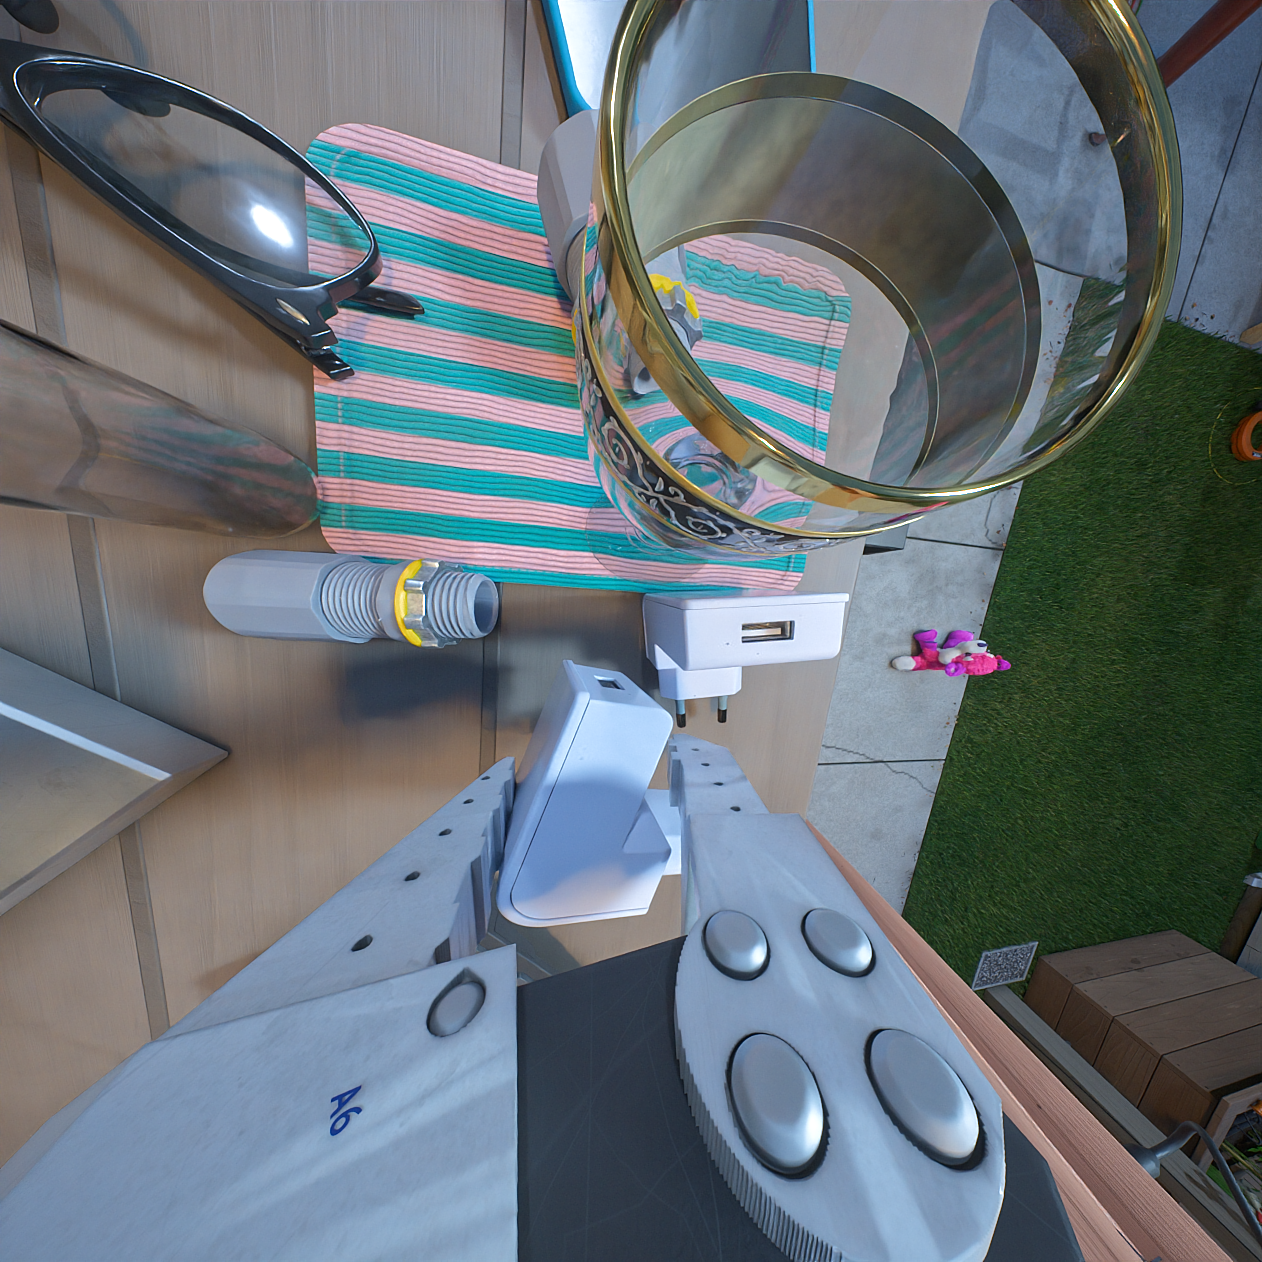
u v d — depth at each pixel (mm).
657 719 68
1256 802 2048
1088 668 1565
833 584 146
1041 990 1872
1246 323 1372
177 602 103
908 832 1530
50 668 100
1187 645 1672
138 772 94
